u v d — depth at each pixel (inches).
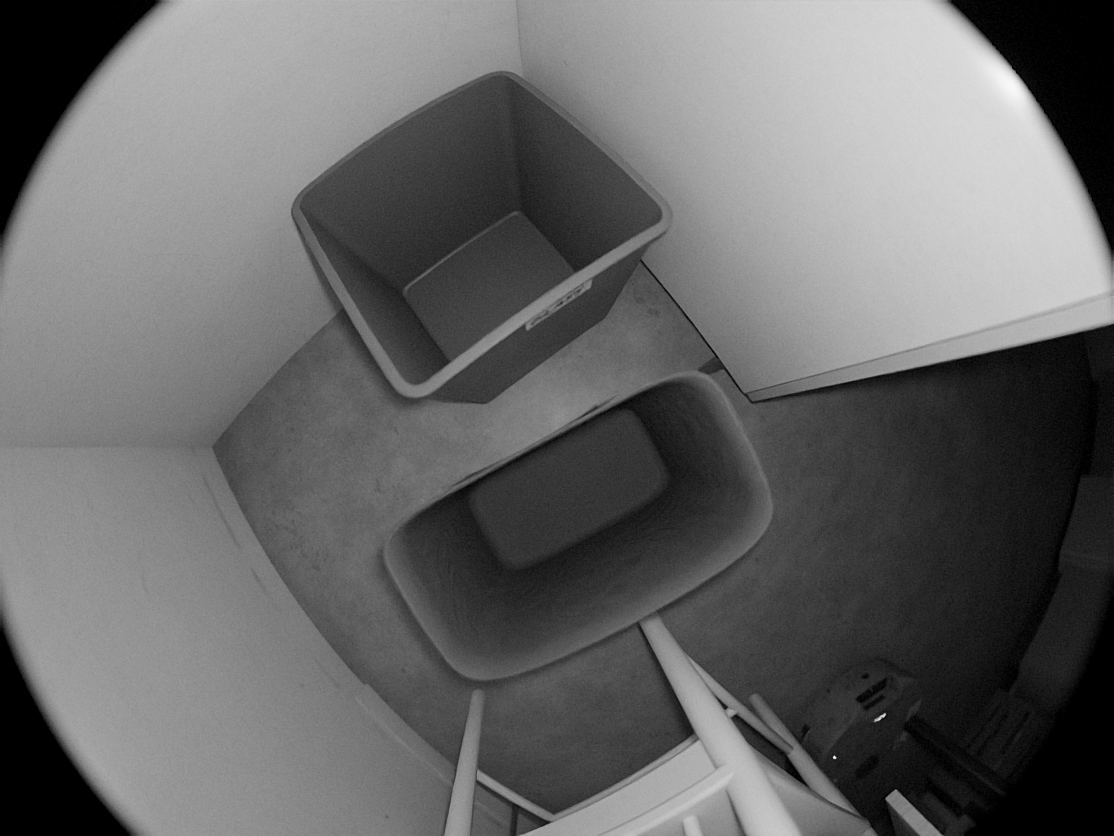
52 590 5.50
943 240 5.54
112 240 7.07
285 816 10.15
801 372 15.59
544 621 15.09
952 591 25.54
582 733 25.44
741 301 16.46
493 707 25.51
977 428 26.00
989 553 25.59
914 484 25.89
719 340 20.78
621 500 25.77
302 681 20.30
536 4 9.89
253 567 23.50
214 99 6.52
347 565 25.82
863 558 25.74
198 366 18.19
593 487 25.80
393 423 26.08
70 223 4.19
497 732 25.44
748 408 26.08
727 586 25.75
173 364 16.01
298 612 25.01
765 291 14.40
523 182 22.09
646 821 8.10
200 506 21.44
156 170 6.83
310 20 6.29
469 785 15.72
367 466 26.00
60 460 9.29
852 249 8.87
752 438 26.02
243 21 4.24
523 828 23.39
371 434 26.06
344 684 23.73
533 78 15.45
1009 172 2.33
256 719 14.43
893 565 25.70
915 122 3.97
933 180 4.69
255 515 25.90
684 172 13.29
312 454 26.03
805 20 4.01
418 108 13.45
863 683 21.75
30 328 4.36
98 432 12.64
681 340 26.20
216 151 8.74
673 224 16.83
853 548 25.77
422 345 20.88
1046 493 25.69
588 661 25.62
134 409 14.97
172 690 10.37
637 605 12.55
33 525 5.57
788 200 9.88
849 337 11.43
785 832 4.69
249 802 9.06
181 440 21.61
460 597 15.73
